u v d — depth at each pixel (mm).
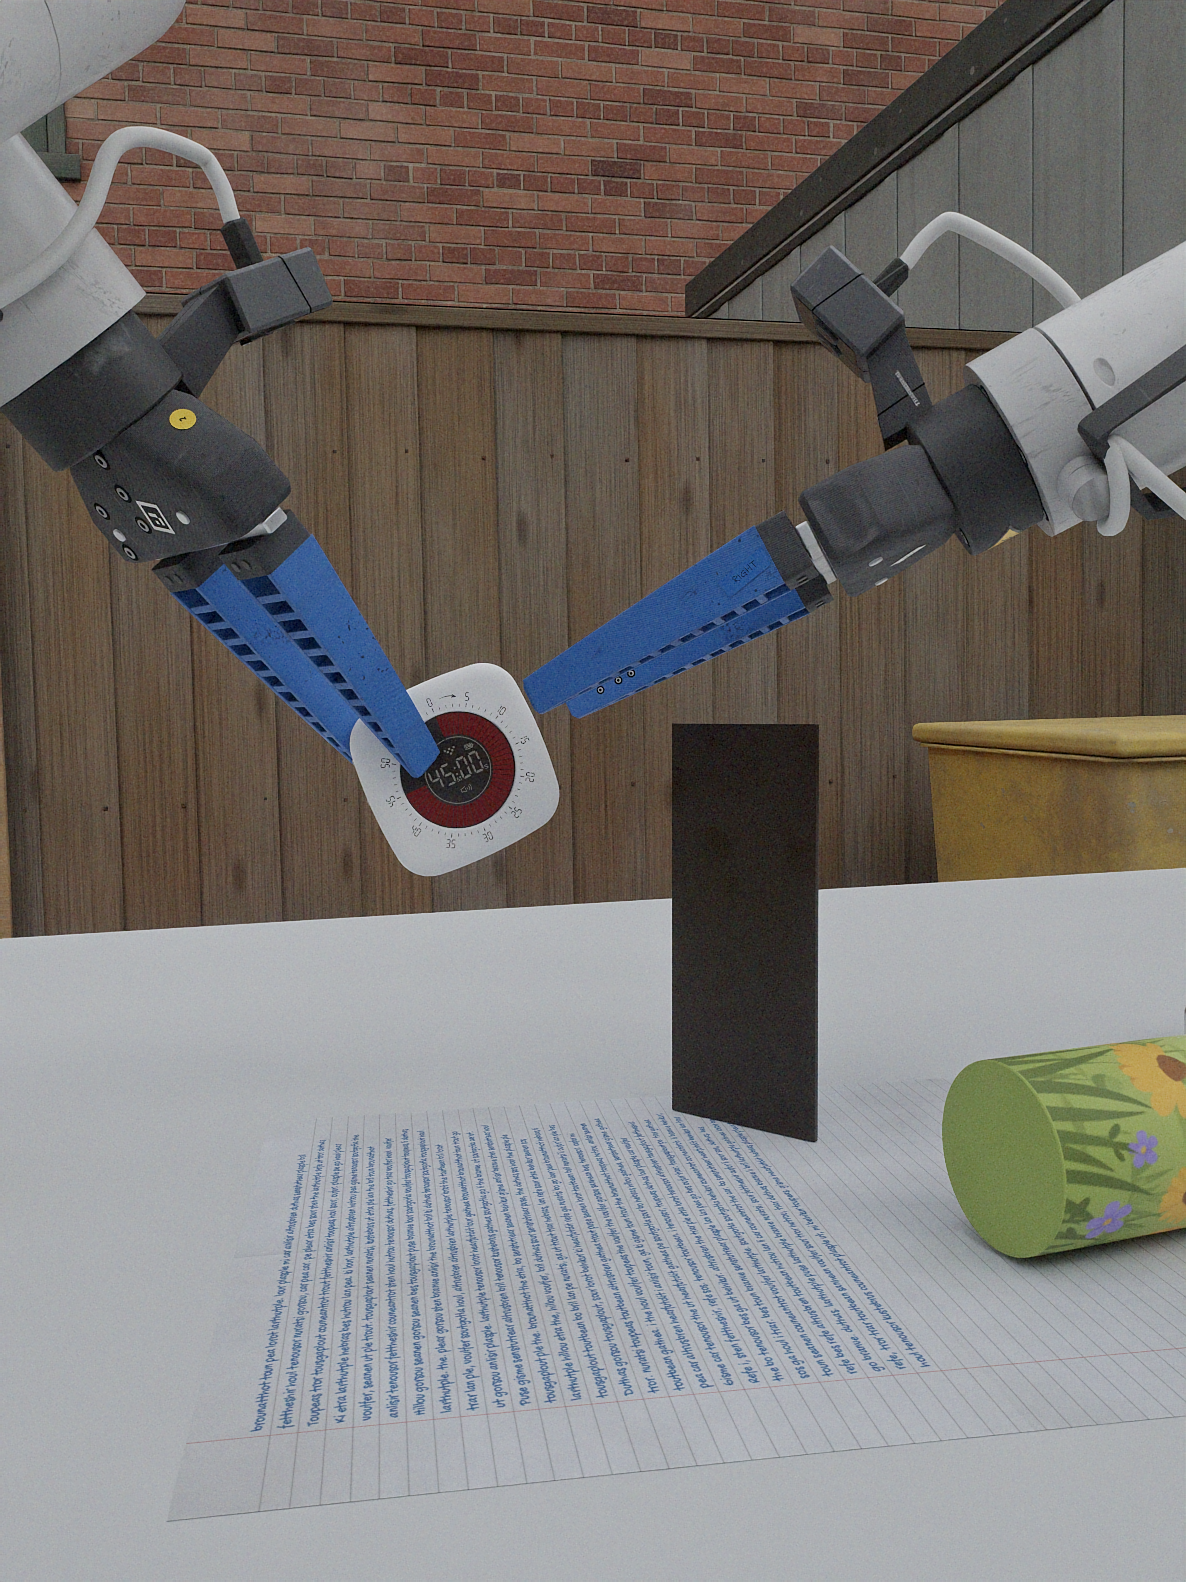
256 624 581
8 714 1837
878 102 6101
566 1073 681
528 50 5718
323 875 1951
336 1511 324
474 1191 525
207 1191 532
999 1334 403
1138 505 515
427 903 1986
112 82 5337
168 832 1896
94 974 944
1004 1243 452
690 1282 442
